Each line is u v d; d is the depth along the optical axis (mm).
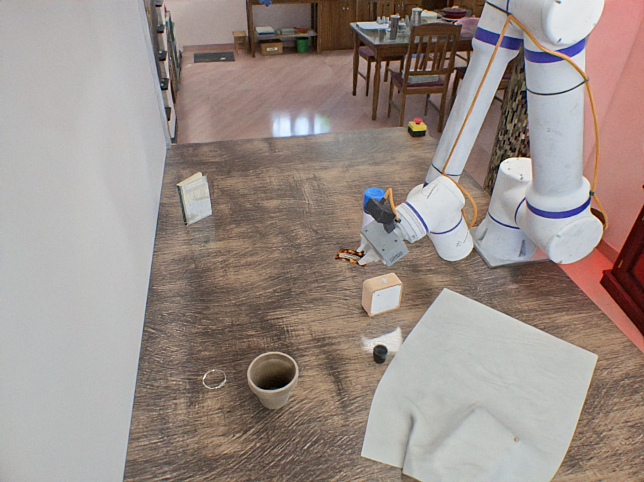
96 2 1188
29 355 614
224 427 1046
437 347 1235
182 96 5268
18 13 704
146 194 1565
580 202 1184
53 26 850
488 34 1068
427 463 931
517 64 2611
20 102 675
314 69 6134
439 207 1143
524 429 1037
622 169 2758
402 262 1525
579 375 1165
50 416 655
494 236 1514
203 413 1074
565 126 1060
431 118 4793
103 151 1091
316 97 5273
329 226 1689
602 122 2860
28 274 638
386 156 2151
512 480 946
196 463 979
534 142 1133
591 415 1077
